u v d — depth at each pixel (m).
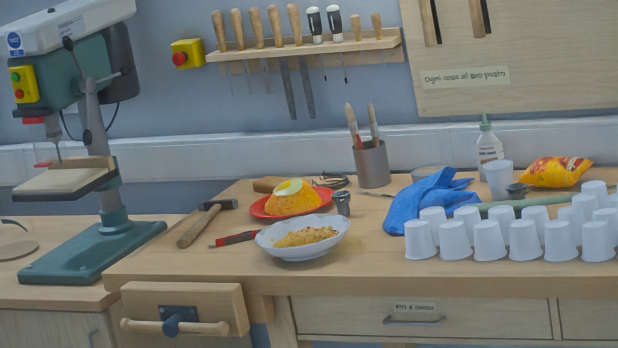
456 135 3.556
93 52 3.668
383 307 3.052
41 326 3.556
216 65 3.881
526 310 2.897
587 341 2.856
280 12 3.737
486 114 3.566
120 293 3.493
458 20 3.499
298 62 3.747
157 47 3.949
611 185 3.239
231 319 3.059
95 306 3.421
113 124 4.107
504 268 2.861
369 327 3.085
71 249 3.738
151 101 4.019
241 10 3.788
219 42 3.788
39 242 3.975
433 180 3.365
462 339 2.989
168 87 3.977
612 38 3.333
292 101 3.755
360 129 3.707
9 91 4.247
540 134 3.451
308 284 3.040
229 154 3.884
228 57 3.767
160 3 3.897
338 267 3.048
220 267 3.187
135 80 3.821
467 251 2.968
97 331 3.473
